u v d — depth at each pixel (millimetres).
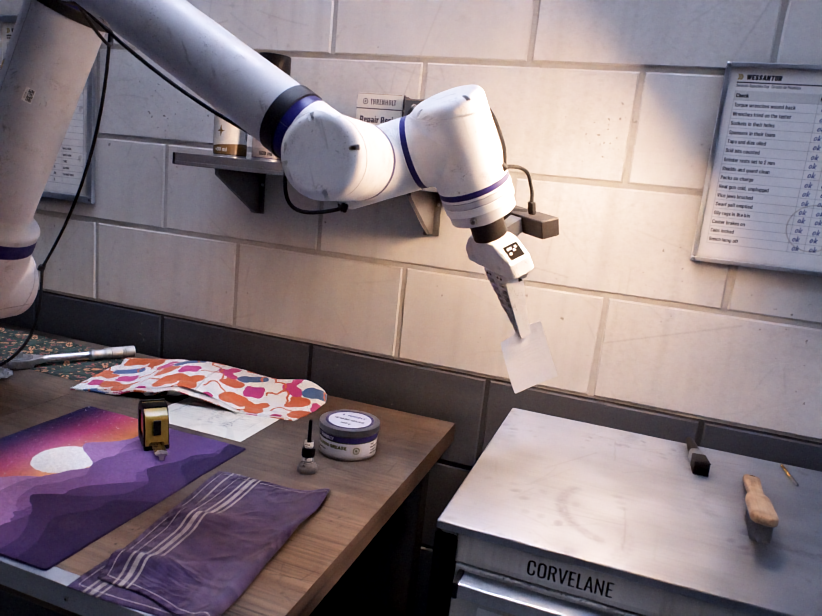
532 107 1217
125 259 1589
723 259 1136
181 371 1343
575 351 1259
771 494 979
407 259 1346
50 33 1002
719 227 1134
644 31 1135
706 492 963
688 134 1137
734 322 1157
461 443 1367
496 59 1227
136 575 751
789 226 1099
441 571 817
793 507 943
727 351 1168
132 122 1521
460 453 1371
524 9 1195
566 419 1214
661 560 767
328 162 736
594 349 1248
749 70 1083
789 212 1095
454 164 853
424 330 1356
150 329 1596
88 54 1052
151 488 951
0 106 1039
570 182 1218
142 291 1587
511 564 790
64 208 1628
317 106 778
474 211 883
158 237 1546
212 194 1479
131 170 1543
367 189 797
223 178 1302
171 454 1064
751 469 1067
